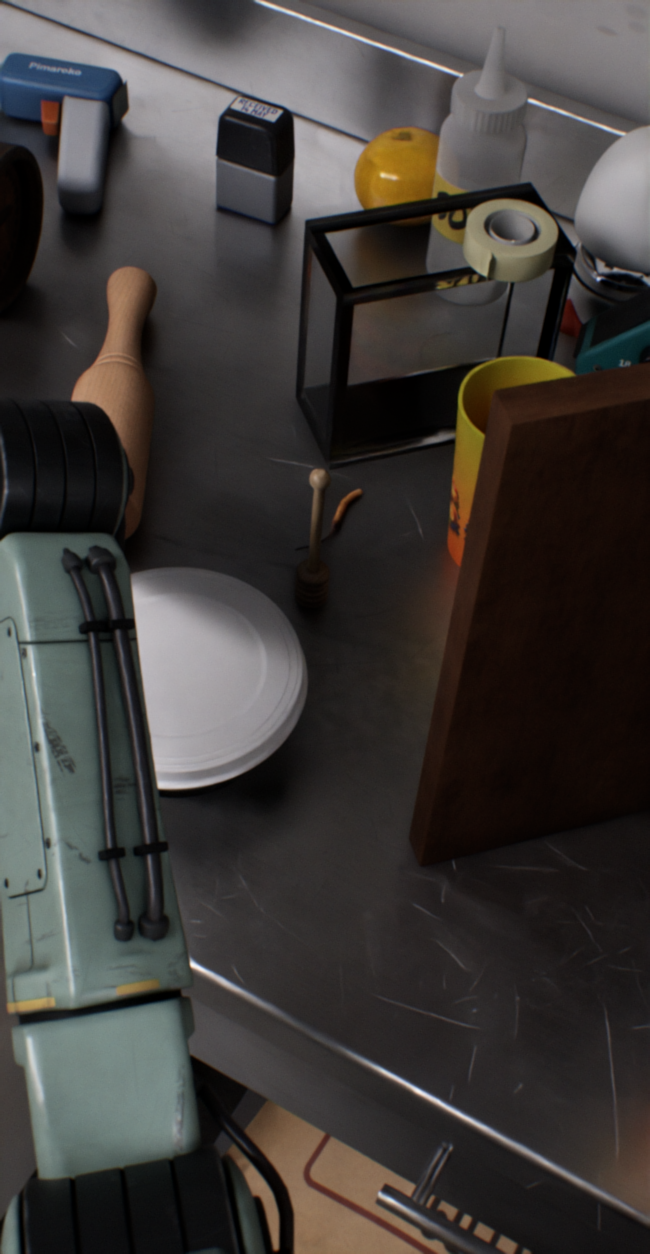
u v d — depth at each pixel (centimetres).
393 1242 117.5
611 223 103.7
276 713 84.8
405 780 89.0
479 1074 78.5
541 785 82.3
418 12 119.2
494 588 67.0
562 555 66.6
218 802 87.4
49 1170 59.6
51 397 106.4
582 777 83.1
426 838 83.1
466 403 93.1
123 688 65.8
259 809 87.2
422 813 82.6
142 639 87.5
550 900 84.8
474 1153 78.8
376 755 89.9
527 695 74.8
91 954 62.3
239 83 129.0
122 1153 60.0
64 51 132.1
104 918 63.0
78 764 64.3
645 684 77.4
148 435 99.6
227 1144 145.6
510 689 73.8
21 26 134.1
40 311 111.7
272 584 97.4
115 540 68.8
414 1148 88.5
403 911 83.8
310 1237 119.2
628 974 82.4
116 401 98.7
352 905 83.9
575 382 60.7
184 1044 61.4
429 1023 80.0
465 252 94.5
